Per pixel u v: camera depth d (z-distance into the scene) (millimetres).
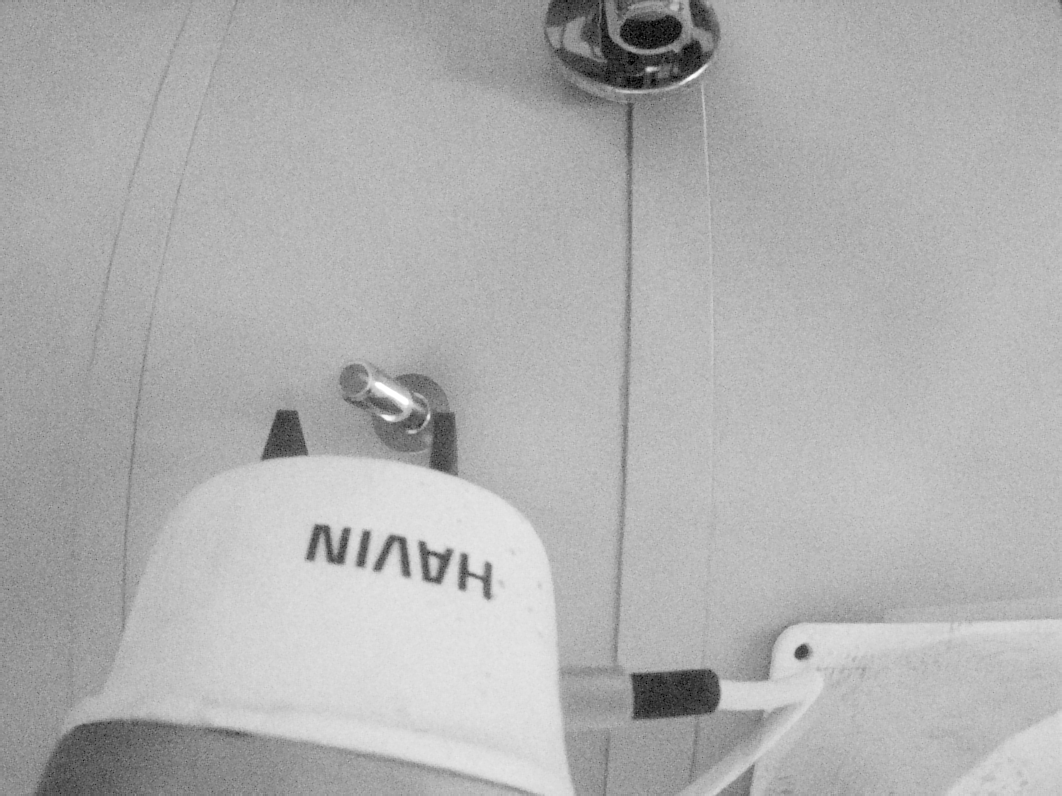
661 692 100
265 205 211
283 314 203
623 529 181
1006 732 95
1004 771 92
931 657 147
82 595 191
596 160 203
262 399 198
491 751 70
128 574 192
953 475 175
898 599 170
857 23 206
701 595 175
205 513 101
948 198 191
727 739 168
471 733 76
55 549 196
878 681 151
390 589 90
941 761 100
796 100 202
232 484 105
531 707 88
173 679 76
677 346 189
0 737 185
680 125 202
